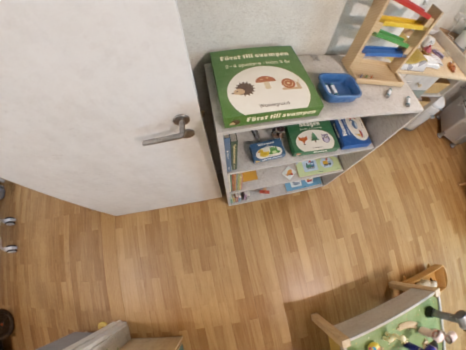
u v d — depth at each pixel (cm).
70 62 27.9
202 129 61.7
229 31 50.1
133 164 72.8
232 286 130.1
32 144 43.8
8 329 95.9
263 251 138.6
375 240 140.2
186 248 138.5
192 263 135.0
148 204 130.3
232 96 47.8
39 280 122.2
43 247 132.4
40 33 20.4
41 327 107.8
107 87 36.7
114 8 22.3
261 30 51.3
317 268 134.1
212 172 98.7
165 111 49.7
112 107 42.7
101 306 120.4
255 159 79.1
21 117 33.8
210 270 133.6
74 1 18.7
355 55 52.7
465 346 98.3
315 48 60.1
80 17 21.3
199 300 126.2
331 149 82.4
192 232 142.4
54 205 145.7
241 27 49.4
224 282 131.0
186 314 122.5
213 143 112.4
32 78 26.9
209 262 135.5
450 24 108.9
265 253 138.1
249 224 145.0
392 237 140.6
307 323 120.5
